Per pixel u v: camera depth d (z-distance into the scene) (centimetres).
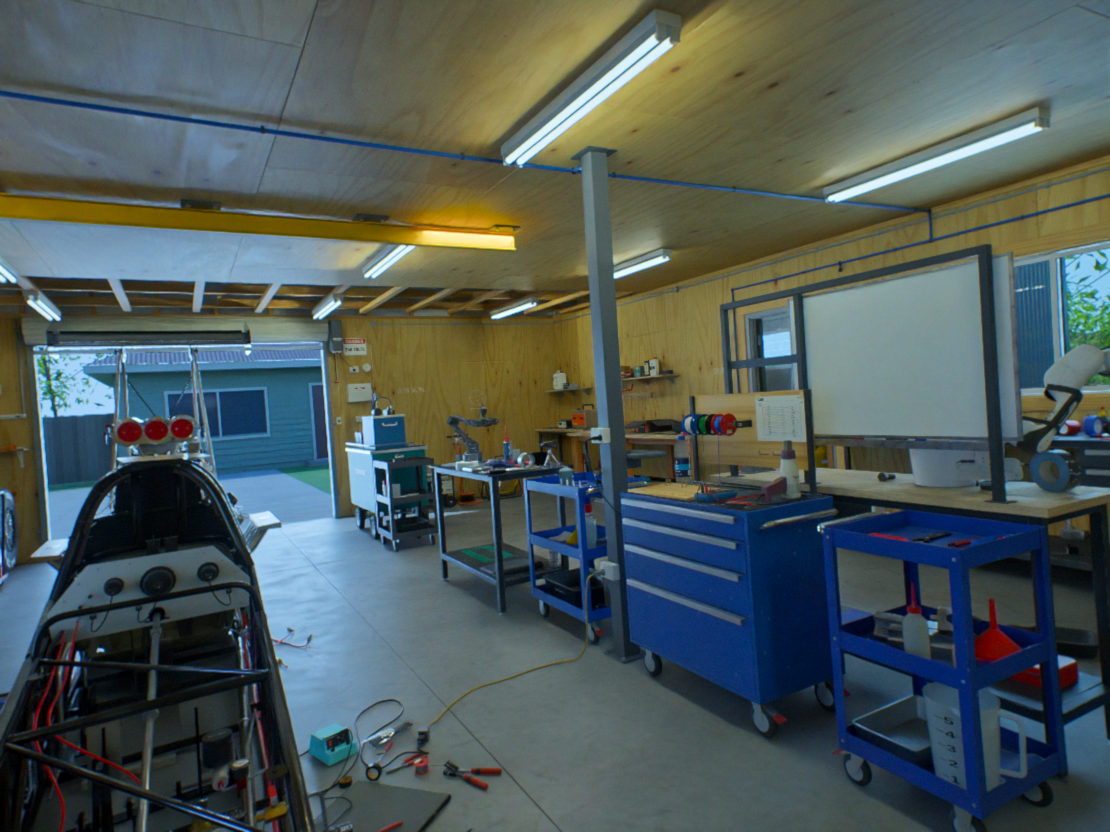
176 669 187.5
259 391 1814.6
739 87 284.4
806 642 268.1
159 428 350.6
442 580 526.4
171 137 297.4
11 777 174.6
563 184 393.6
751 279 680.4
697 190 424.6
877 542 210.2
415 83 261.0
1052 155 413.1
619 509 345.2
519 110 290.6
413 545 668.9
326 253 523.1
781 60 264.0
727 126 325.1
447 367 957.7
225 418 1774.2
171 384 1716.0
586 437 851.8
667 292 794.0
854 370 278.0
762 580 257.4
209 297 759.2
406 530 649.6
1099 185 428.7
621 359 888.6
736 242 585.2
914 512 245.2
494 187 390.4
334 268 578.4
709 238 561.9
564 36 234.8
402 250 509.9
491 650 370.5
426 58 243.2
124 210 377.6
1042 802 211.3
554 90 274.4
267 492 1250.2
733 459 321.0
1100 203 428.7
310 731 292.9
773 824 210.7
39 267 515.5
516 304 844.8
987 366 230.4
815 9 230.7
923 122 341.1
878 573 467.9
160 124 284.2
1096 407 435.3
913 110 324.6
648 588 307.9
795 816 213.9
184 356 1719.3
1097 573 243.3
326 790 246.1
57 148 303.3
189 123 284.6
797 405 285.6
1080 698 234.9
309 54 236.2
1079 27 260.2
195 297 672.0
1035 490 249.2
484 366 985.4
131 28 216.3
